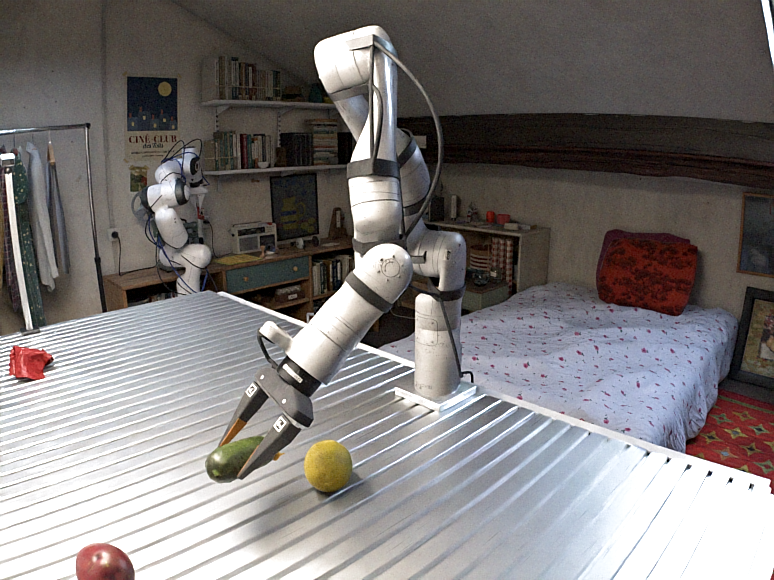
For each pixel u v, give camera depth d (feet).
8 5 6.914
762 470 6.829
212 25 9.885
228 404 3.495
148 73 9.191
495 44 8.002
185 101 9.889
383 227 2.373
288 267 11.105
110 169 9.095
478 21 7.489
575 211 12.592
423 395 3.533
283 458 2.877
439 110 11.371
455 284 3.340
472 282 12.103
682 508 2.309
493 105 10.292
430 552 2.154
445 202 15.358
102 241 9.260
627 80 7.674
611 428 6.093
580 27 6.770
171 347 4.504
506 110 10.329
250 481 2.656
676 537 2.159
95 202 9.013
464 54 8.631
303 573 2.019
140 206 9.020
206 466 2.118
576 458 2.838
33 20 7.327
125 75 8.869
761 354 9.740
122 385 3.739
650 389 6.950
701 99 7.306
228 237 11.266
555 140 9.858
